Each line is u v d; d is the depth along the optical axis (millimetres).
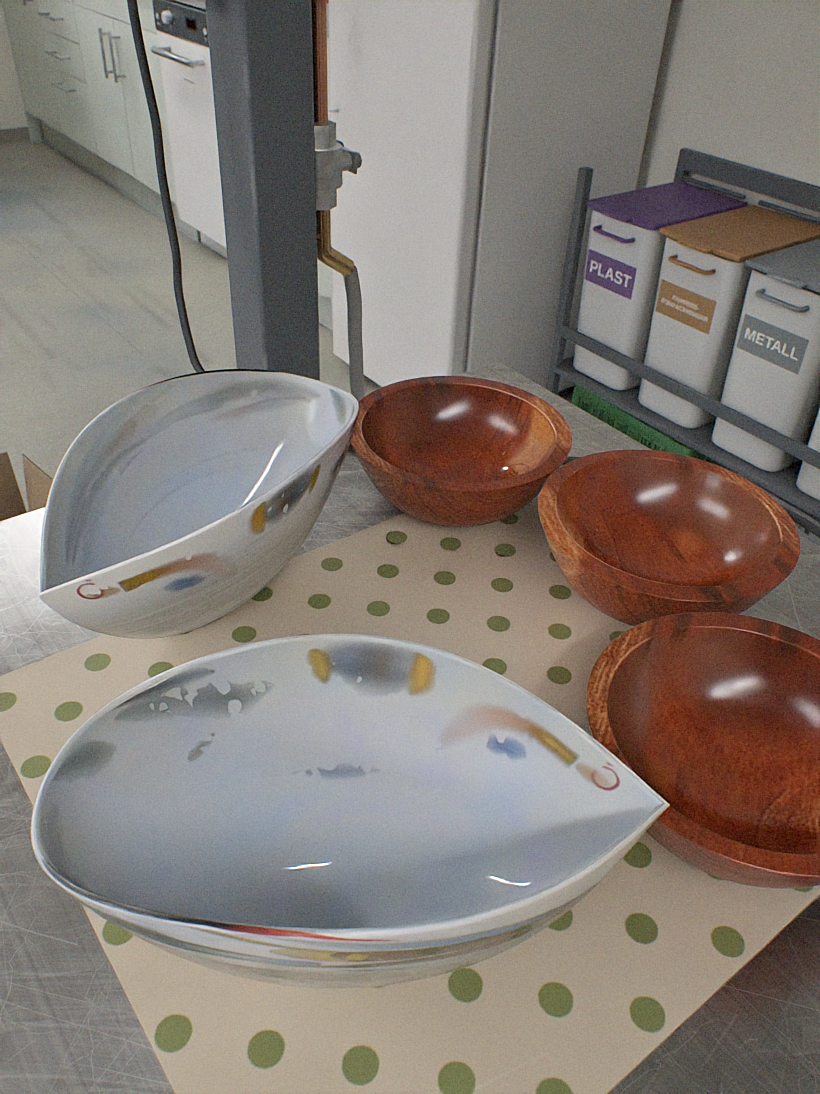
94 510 520
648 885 426
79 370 2630
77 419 2406
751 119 2060
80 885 319
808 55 1910
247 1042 362
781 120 2005
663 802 356
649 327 2119
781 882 380
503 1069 358
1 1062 355
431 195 2068
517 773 393
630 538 616
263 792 403
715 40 2064
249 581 515
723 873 392
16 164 4260
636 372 2082
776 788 455
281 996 377
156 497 567
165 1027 366
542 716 376
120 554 538
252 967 305
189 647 540
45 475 1547
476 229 2076
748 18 1986
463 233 2043
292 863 408
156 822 379
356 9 2053
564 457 618
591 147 2147
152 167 3468
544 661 543
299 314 794
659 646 481
